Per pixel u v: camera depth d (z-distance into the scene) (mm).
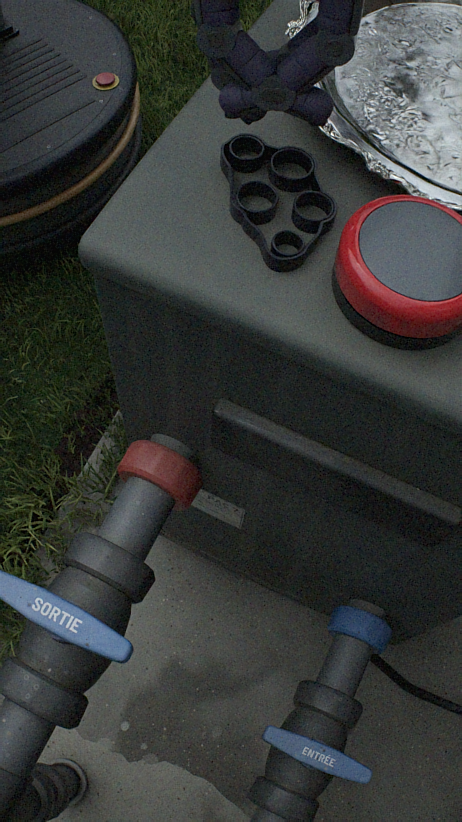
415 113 491
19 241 1190
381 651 799
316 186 441
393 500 497
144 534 607
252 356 449
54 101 1128
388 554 645
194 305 418
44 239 1197
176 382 535
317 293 416
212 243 427
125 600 584
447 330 385
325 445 506
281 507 666
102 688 972
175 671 990
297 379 447
